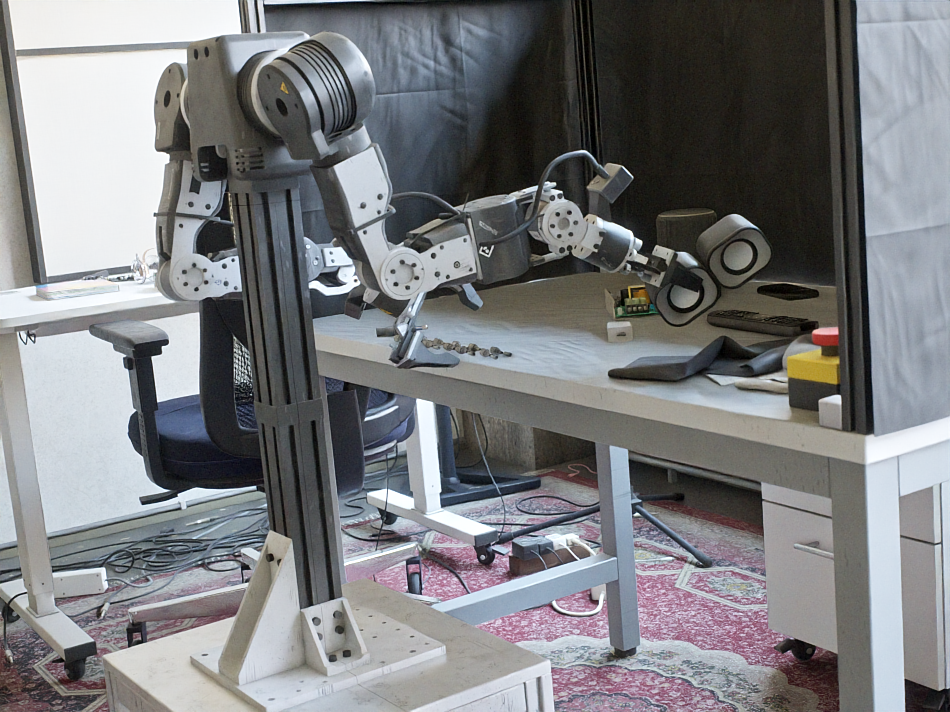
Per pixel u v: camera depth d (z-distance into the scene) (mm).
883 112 1252
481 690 1607
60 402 3975
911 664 2439
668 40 2509
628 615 2830
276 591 1657
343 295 2467
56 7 3786
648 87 2572
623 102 2638
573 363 1792
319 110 1448
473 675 1637
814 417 1387
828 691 2596
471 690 1598
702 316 2083
